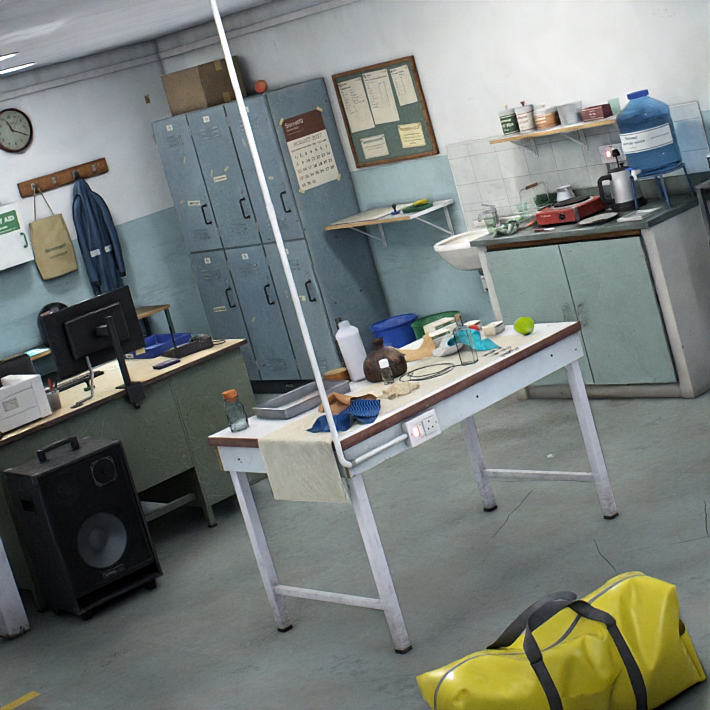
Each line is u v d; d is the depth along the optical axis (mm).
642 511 5801
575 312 7448
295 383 9412
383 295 9272
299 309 4866
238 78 9508
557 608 4124
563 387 7689
